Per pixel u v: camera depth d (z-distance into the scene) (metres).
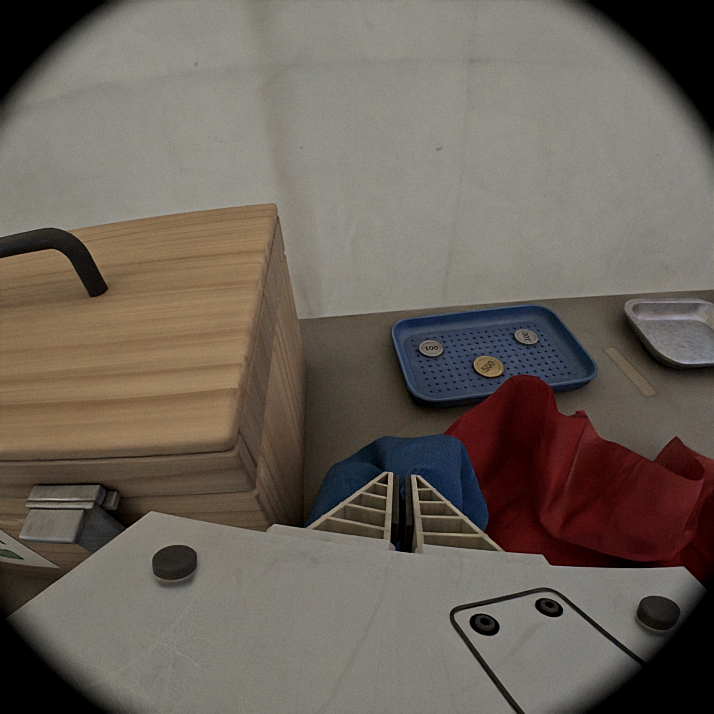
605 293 0.660
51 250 0.225
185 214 0.245
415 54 0.394
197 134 0.446
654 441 0.271
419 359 0.347
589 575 0.051
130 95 0.408
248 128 0.447
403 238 0.563
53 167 0.446
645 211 0.551
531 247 0.579
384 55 0.390
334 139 0.461
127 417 0.120
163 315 0.161
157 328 0.155
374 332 0.386
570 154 0.483
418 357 0.349
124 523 0.154
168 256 0.202
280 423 0.198
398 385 0.332
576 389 0.315
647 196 0.533
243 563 0.052
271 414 0.177
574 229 0.563
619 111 0.450
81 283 0.189
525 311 0.379
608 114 0.451
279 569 0.051
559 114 0.447
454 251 0.582
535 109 0.443
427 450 0.151
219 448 0.116
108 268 0.198
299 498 0.240
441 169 0.490
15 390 0.133
